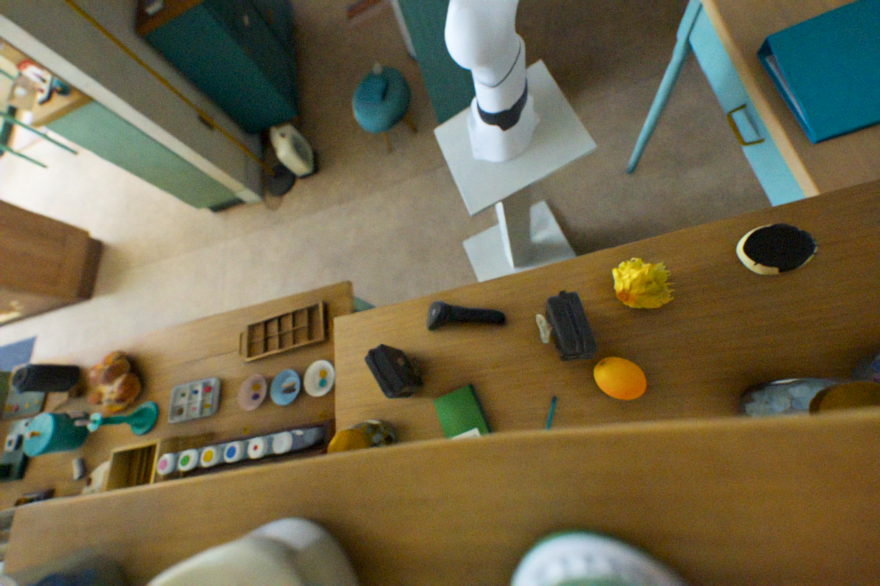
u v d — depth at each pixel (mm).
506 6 551
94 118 1780
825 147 709
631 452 147
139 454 919
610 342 562
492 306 646
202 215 2582
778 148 754
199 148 2045
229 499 208
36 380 1147
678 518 137
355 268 1981
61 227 2649
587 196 1612
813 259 512
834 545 124
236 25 1960
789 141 732
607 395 543
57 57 1515
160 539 217
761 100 773
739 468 136
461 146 940
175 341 1139
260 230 2342
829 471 129
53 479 1138
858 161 686
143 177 2155
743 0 841
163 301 2457
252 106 2272
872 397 355
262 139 2585
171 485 226
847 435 130
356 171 2186
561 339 481
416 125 2108
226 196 2367
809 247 505
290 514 192
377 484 180
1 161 3864
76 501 249
